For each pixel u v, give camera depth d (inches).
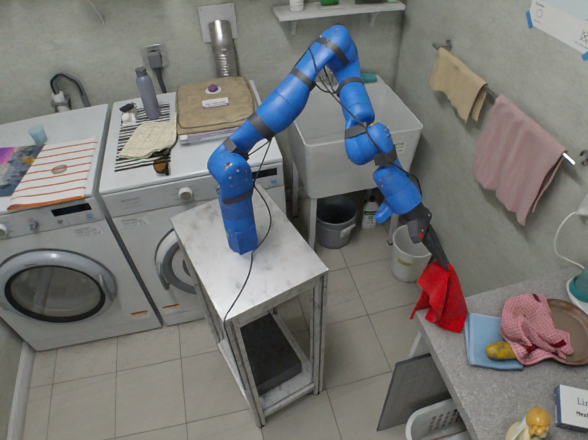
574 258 49.59
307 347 79.83
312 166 73.23
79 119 69.91
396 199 35.26
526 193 51.96
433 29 71.17
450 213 79.18
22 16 63.35
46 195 55.34
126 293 72.67
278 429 68.81
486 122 62.44
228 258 47.59
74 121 69.51
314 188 77.58
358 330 82.09
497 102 54.02
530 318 40.83
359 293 88.40
